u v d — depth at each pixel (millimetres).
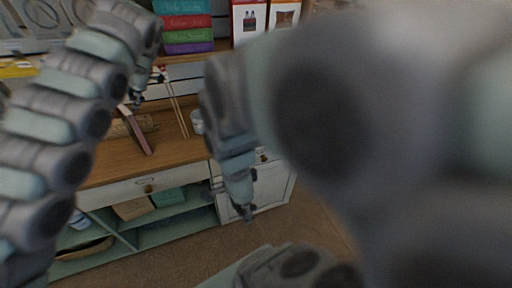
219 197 1127
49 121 273
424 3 59
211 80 181
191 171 892
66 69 306
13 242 243
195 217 1419
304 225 1500
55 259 1132
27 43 703
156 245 1290
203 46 762
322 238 1437
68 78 297
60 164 268
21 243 245
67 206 300
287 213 1564
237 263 554
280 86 83
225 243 1392
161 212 1139
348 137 62
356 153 59
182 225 1376
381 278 69
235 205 448
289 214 1559
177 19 673
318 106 67
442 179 52
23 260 265
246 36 809
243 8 736
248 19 769
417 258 53
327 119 67
